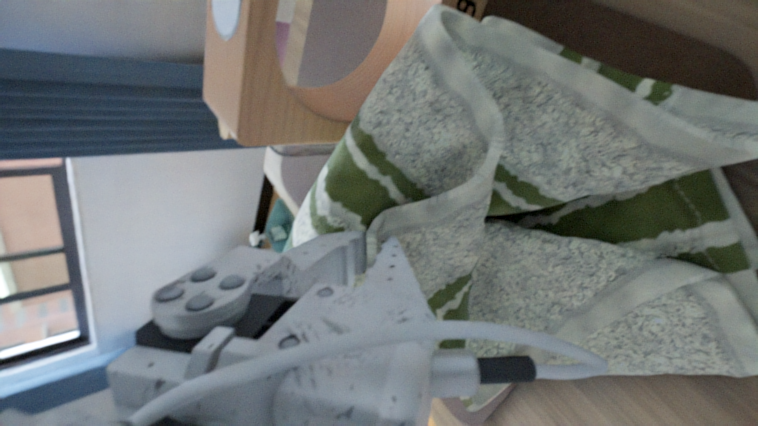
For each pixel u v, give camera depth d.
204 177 2.049
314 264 0.132
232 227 2.393
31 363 2.210
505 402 0.228
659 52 0.147
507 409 0.228
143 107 1.489
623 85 0.154
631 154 0.133
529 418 0.217
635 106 0.126
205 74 0.174
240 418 0.073
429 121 0.154
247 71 0.144
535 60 0.157
